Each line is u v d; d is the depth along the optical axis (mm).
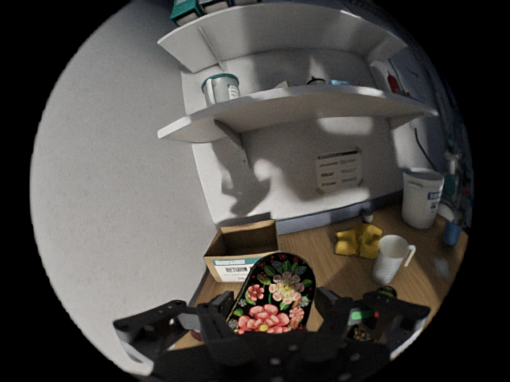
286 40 281
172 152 375
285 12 139
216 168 509
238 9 127
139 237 212
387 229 311
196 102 449
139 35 116
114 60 94
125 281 138
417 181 210
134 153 230
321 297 75
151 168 284
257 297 85
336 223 475
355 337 75
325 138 431
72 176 77
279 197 509
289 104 235
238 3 110
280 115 313
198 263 393
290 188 495
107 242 133
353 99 199
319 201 494
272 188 504
